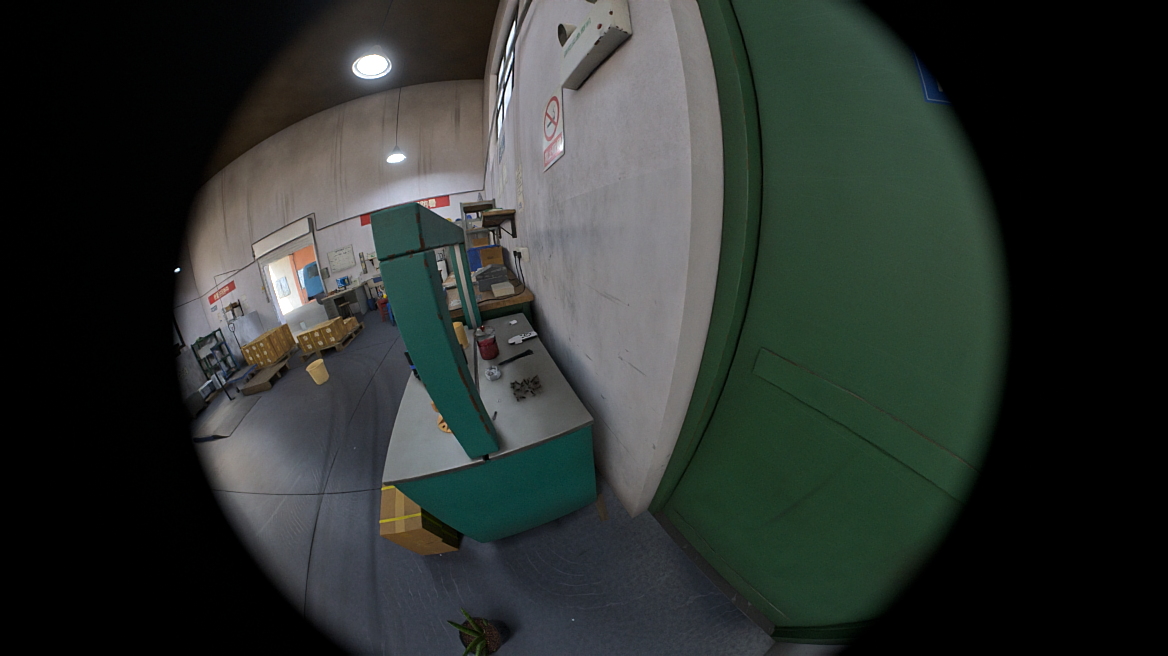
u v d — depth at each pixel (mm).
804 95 127
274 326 2327
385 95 2294
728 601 315
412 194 3955
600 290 568
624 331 510
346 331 2487
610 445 782
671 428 492
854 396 180
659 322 393
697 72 185
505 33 1230
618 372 584
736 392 405
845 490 163
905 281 102
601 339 632
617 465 770
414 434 449
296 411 936
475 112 3812
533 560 587
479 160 4469
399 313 259
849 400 187
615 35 198
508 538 673
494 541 647
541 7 356
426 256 259
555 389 656
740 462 403
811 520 208
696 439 508
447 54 2046
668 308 364
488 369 712
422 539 451
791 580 182
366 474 766
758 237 308
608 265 504
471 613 293
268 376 1038
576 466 614
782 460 301
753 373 357
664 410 433
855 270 170
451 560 503
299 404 1032
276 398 923
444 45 1741
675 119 230
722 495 457
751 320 351
